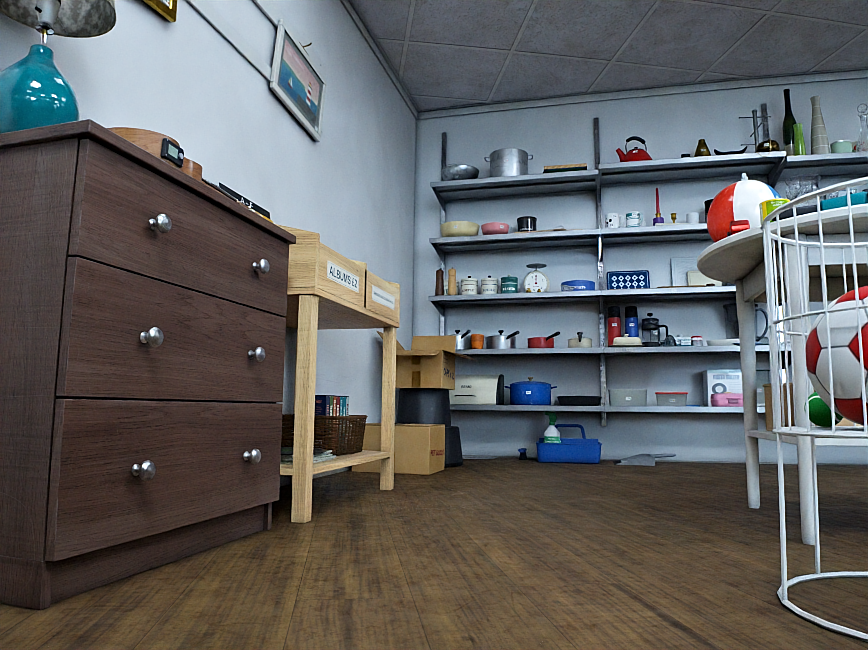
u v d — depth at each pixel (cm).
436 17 319.5
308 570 113.7
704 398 350.6
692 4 303.6
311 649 76.3
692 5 304.4
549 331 384.6
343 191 299.0
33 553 88.1
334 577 109.4
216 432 127.1
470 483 249.3
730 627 84.6
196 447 120.6
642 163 347.0
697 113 377.9
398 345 351.3
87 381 94.5
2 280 96.1
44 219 95.3
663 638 80.8
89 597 93.7
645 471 301.5
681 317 365.6
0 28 122.6
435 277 408.0
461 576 111.4
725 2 300.8
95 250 96.5
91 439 94.9
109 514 98.0
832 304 91.0
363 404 319.1
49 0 116.2
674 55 348.9
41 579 87.2
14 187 97.9
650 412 363.4
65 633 78.4
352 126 311.6
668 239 367.4
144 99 165.2
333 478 259.7
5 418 92.4
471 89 393.5
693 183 373.4
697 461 352.8
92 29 129.7
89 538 93.7
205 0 192.0
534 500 204.8
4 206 98.0
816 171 346.9
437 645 78.4
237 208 134.2
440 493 219.3
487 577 110.9
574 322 381.4
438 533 149.5
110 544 97.9
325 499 201.1
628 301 372.9
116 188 101.1
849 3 296.0
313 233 168.9
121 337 101.7
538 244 384.0
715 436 352.6
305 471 161.3
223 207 130.9
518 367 386.7
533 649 77.3
